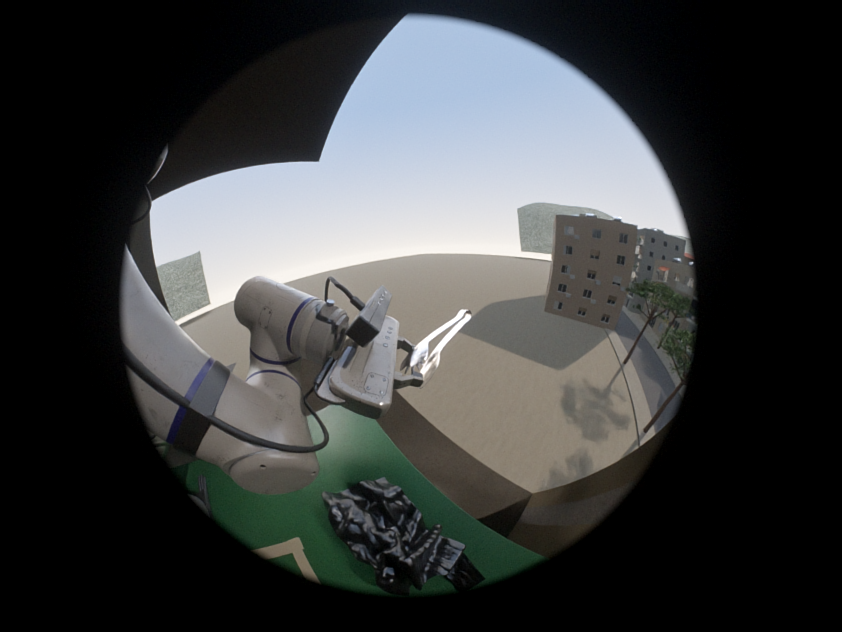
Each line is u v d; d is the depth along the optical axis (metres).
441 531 0.083
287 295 0.174
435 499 0.147
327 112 0.534
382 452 0.254
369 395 0.132
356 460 0.231
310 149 0.929
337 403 0.123
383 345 0.217
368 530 0.071
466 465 0.593
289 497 0.108
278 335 0.155
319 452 0.235
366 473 0.203
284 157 0.868
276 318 0.153
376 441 0.281
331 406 0.375
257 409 0.079
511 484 0.393
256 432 0.064
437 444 0.766
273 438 0.072
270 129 0.435
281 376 0.155
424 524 0.099
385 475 0.202
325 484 0.163
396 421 0.968
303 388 1.249
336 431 0.299
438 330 0.250
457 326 0.250
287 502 0.095
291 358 0.187
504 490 0.376
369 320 0.137
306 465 0.075
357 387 0.136
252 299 0.148
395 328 0.276
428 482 0.183
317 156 1.093
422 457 0.690
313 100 0.367
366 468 0.215
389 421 0.970
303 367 1.560
